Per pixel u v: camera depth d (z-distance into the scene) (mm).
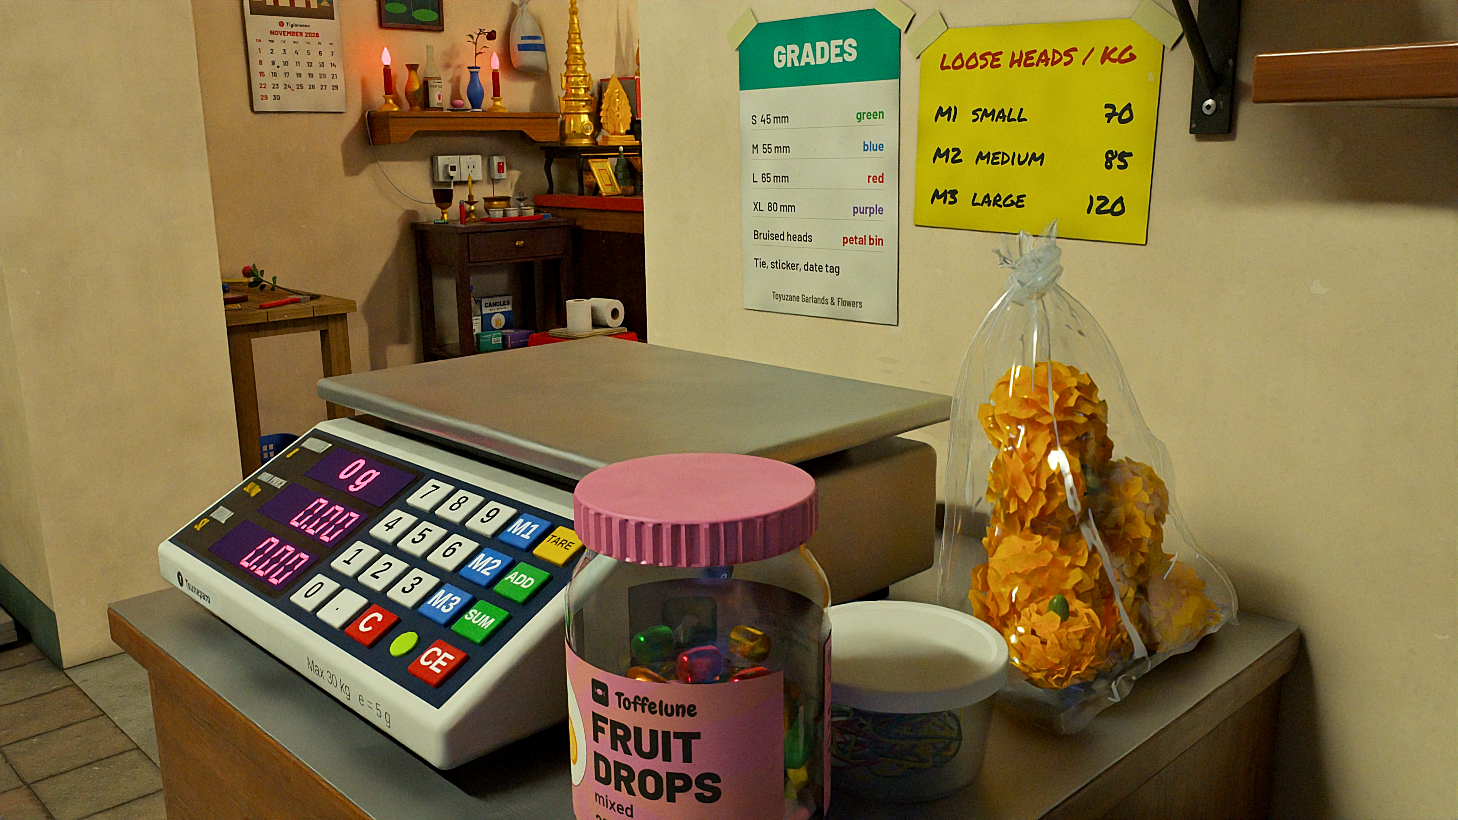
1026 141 724
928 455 675
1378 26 578
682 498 404
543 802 484
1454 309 574
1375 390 606
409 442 693
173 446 2807
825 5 819
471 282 4245
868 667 484
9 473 2770
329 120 3791
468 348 3938
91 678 2668
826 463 638
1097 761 510
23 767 2288
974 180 755
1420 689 614
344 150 3841
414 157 4016
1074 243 714
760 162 886
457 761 480
